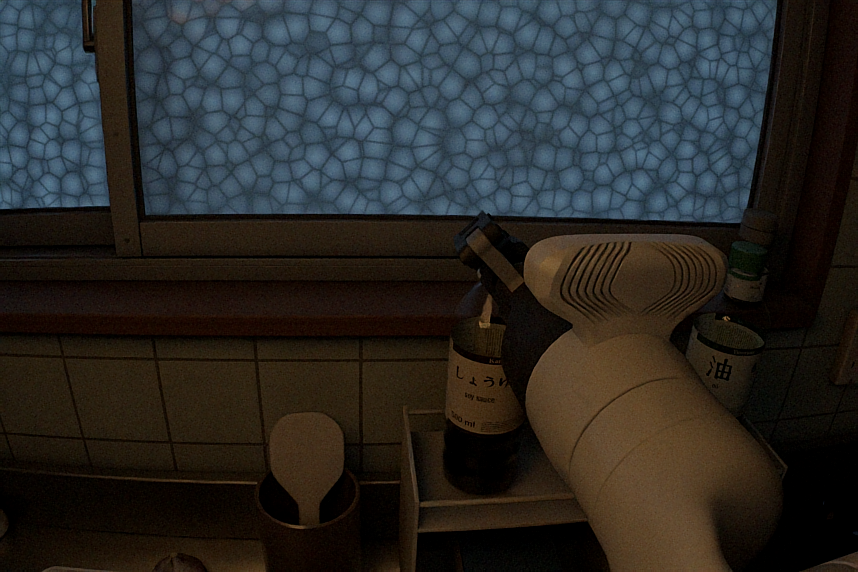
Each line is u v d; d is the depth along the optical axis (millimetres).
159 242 606
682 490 180
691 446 197
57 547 615
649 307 257
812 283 624
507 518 491
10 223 614
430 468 546
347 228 620
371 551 664
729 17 578
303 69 567
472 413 481
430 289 619
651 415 216
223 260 608
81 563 601
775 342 651
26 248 634
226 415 620
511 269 331
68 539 629
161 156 585
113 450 626
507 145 614
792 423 705
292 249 623
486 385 468
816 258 615
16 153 597
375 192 621
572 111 606
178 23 538
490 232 326
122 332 547
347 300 589
